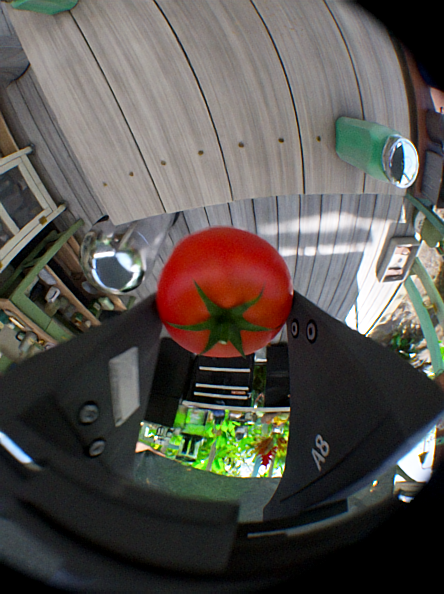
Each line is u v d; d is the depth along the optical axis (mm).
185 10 65
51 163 1077
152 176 262
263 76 118
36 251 1393
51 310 1365
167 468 1738
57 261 1526
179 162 237
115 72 149
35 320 998
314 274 1184
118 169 264
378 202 620
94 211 1327
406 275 705
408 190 424
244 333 64
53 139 933
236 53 105
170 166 244
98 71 148
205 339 68
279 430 1426
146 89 166
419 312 556
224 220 1125
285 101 133
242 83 135
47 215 1163
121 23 86
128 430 57
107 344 51
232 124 179
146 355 74
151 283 1774
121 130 216
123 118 202
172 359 2269
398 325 1342
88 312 1431
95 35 99
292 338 65
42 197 1113
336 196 751
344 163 152
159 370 2213
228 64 120
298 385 53
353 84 66
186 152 224
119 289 768
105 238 696
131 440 58
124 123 207
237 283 56
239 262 56
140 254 741
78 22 75
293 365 61
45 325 1061
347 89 77
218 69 129
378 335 1622
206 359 2160
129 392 60
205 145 210
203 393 1841
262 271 56
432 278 669
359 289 1103
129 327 63
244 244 59
